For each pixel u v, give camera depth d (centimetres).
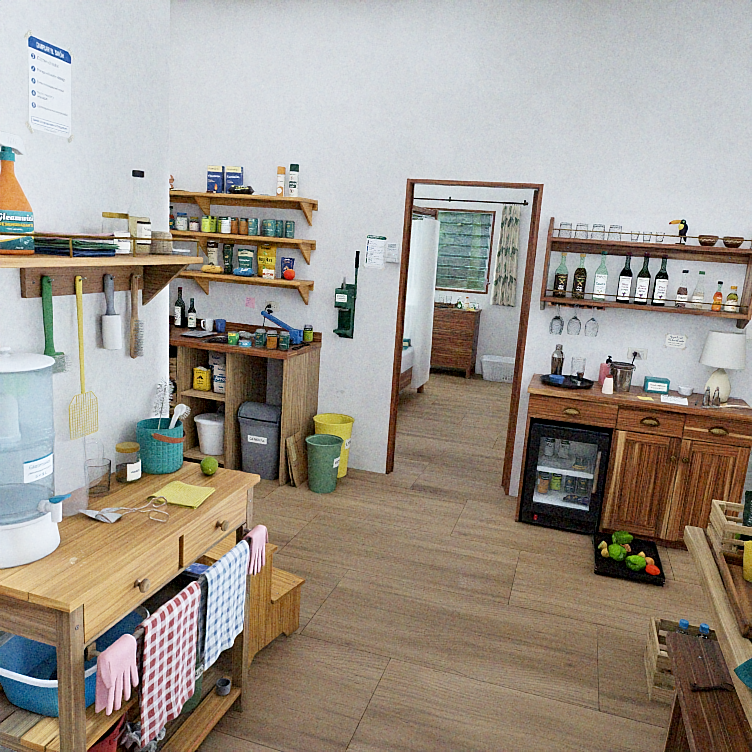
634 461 372.3
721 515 203.7
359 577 322.7
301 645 266.1
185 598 169.1
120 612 154.3
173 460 209.4
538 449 382.8
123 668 146.7
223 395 441.6
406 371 654.3
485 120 407.1
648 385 388.5
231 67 451.0
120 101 190.9
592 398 370.2
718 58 364.5
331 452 418.3
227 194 441.2
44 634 142.4
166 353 227.6
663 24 369.7
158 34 203.2
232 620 194.3
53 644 142.1
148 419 215.7
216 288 484.0
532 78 394.9
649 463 370.0
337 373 466.5
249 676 245.4
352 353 460.4
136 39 194.1
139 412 217.3
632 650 278.1
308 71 435.3
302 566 329.6
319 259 455.8
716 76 366.3
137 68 196.0
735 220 375.6
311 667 252.9
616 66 380.3
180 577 216.8
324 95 434.9
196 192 447.9
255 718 224.5
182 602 167.6
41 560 151.2
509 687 249.3
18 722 153.7
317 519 385.4
